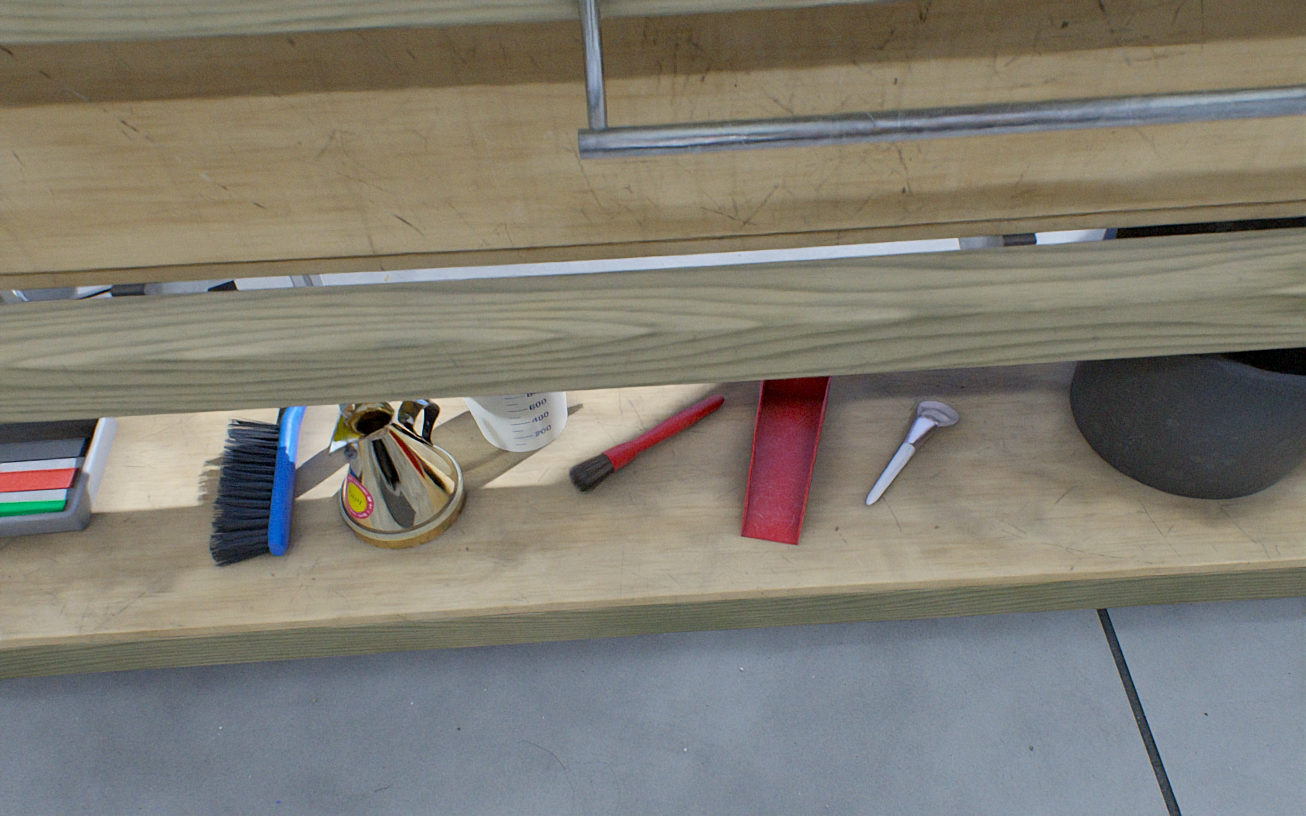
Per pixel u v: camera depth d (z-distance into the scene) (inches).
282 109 25.09
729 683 46.47
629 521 42.68
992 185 28.22
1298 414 37.12
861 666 46.84
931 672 46.60
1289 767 43.68
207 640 41.19
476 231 28.43
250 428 46.26
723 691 46.25
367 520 41.21
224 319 28.87
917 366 30.17
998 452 44.43
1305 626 47.61
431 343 28.23
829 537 41.98
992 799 43.10
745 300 28.87
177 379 28.80
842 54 24.75
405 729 45.56
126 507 43.77
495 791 43.78
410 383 29.47
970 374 47.19
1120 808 42.77
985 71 25.37
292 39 23.66
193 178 26.55
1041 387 46.61
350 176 26.76
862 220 28.92
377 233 28.31
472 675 47.03
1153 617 48.05
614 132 20.14
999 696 45.84
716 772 44.03
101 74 24.11
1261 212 30.00
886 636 47.73
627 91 25.19
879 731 44.98
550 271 63.41
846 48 24.63
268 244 28.42
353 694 46.63
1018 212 29.06
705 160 26.95
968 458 44.27
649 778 43.94
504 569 41.42
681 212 28.29
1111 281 28.94
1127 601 43.09
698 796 43.43
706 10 20.90
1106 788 43.28
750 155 26.92
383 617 40.56
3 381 28.47
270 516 41.85
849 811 42.92
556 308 28.86
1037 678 46.33
